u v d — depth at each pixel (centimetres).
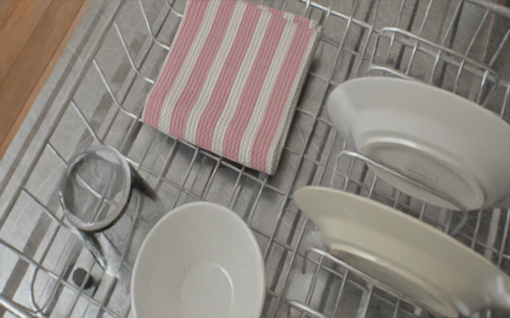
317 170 48.6
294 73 48.5
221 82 49.1
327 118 50.1
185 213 40.2
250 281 40.3
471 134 30.5
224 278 42.1
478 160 31.3
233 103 48.2
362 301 43.8
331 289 44.5
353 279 44.7
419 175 36.9
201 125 46.6
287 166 49.0
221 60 50.0
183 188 46.7
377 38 44.1
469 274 28.0
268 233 46.7
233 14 51.5
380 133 34.3
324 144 49.4
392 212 27.1
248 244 39.4
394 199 45.0
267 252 43.8
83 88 52.9
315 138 49.4
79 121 51.5
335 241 32.9
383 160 38.0
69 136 50.9
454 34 53.0
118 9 44.3
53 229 45.6
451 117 30.3
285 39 50.0
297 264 45.5
